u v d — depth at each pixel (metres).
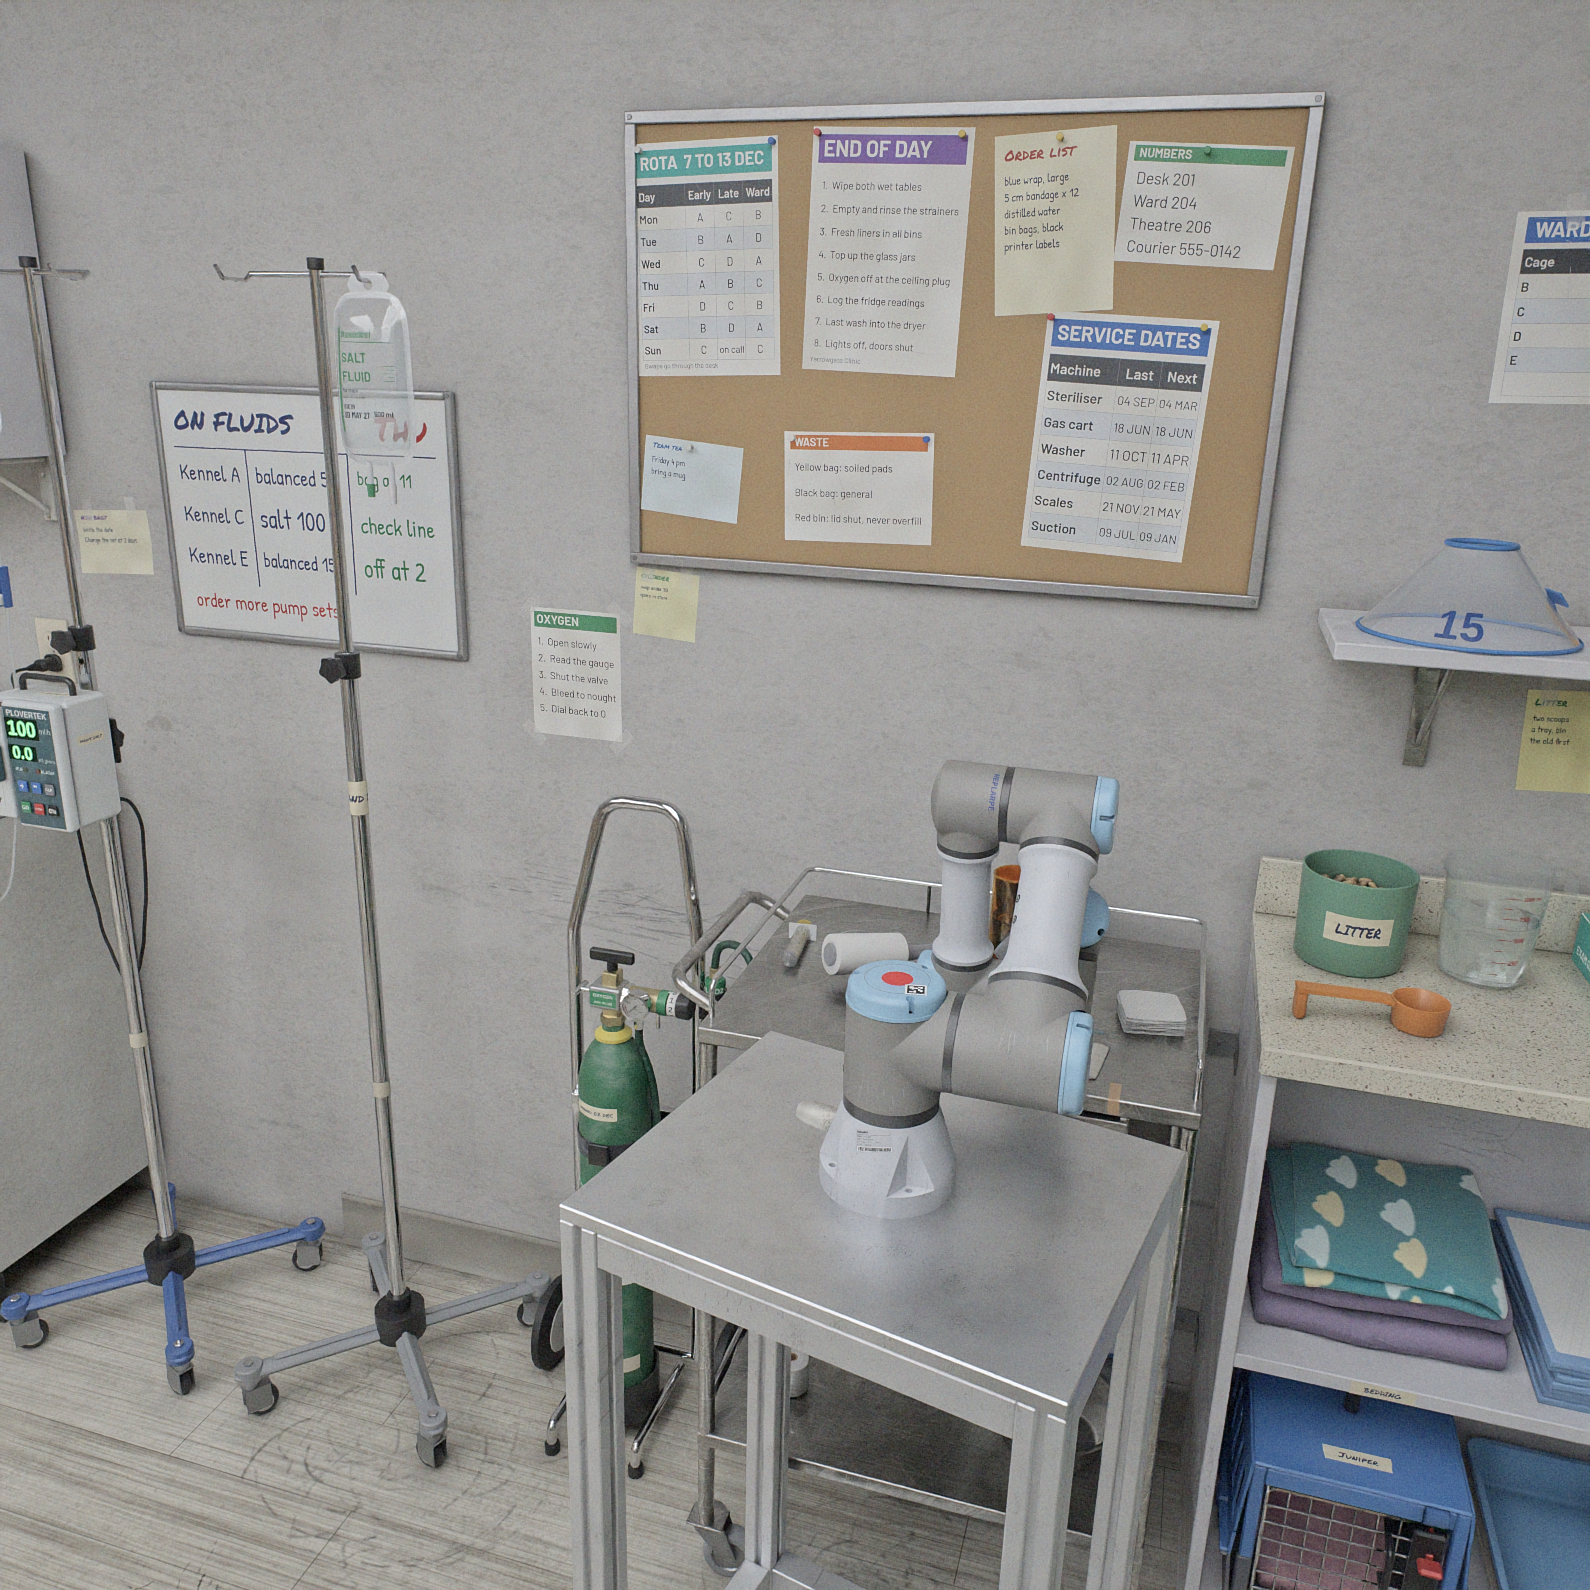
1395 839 1.717
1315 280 1.562
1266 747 1.732
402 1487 1.934
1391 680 1.664
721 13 1.672
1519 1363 1.560
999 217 1.631
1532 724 1.628
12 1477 1.932
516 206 1.821
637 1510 1.907
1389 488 1.602
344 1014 2.328
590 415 1.876
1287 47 1.504
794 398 1.772
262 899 2.308
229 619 2.149
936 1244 1.129
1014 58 1.589
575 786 2.057
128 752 2.303
